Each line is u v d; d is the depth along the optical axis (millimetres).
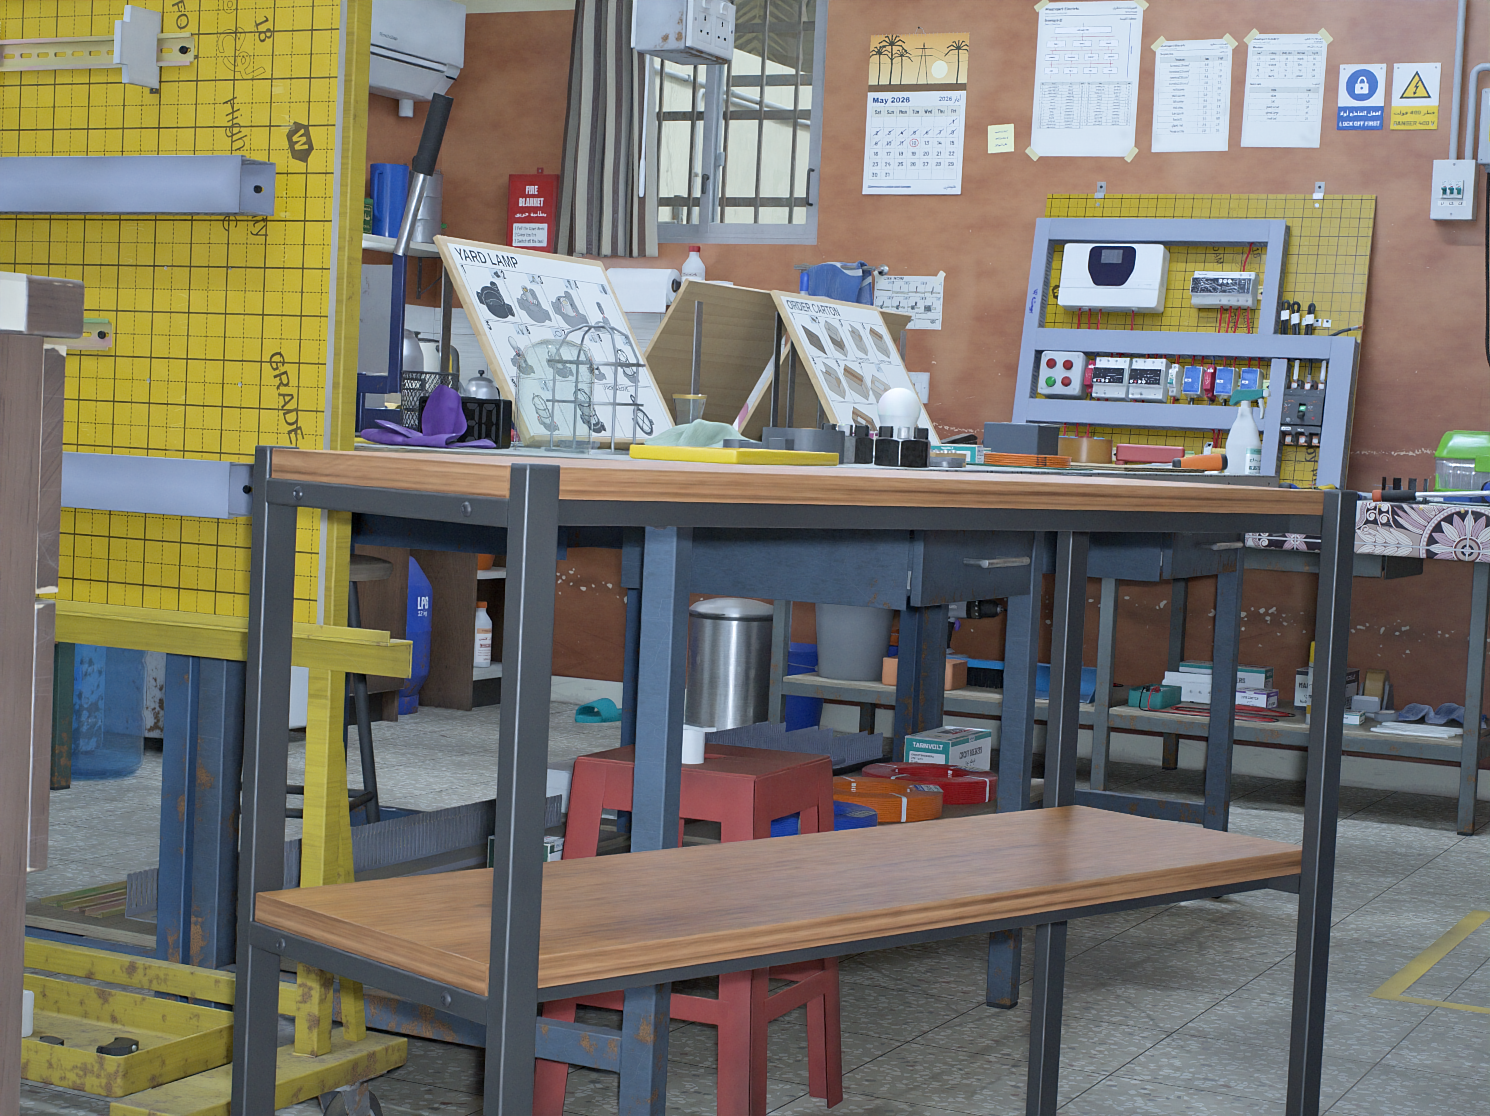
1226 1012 3842
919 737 4821
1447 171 6346
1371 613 6526
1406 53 6444
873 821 4154
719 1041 2974
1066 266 6742
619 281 7372
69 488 2714
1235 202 6639
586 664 7591
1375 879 5123
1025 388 6746
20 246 2813
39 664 1270
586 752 6503
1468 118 6343
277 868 1944
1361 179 6505
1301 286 6523
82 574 2787
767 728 5106
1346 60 6514
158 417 2732
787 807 3060
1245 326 6571
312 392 2639
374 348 3591
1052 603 6918
